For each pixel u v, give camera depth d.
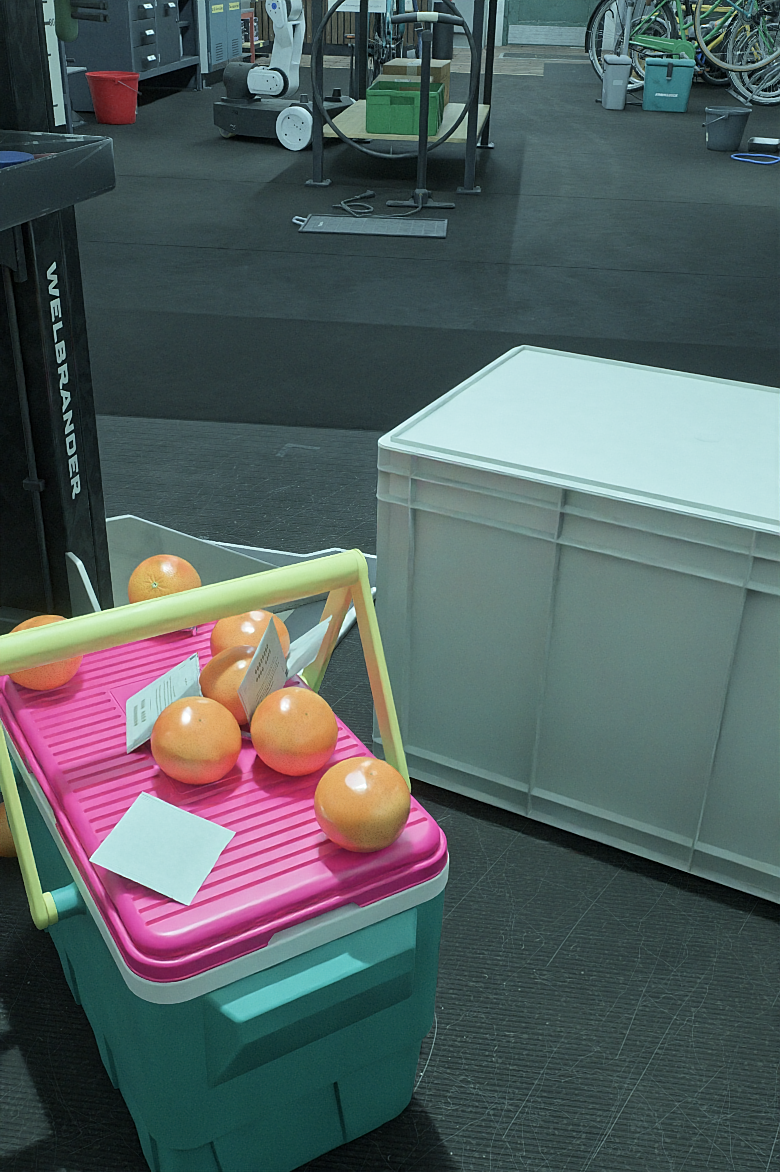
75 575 1.411
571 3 12.530
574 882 1.238
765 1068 1.036
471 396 1.334
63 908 0.833
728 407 1.322
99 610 1.392
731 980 1.124
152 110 6.997
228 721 0.867
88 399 1.411
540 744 1.279
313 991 0.780
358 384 2.646
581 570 1.162
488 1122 0.981
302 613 1.700
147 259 3.670
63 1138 0.958
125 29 6.540
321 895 0.787
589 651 1.198
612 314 3.236
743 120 6.001
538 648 1.226
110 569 1.535
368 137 4.820
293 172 5.170
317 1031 0.827
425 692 1.325
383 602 1.295
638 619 1.155
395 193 4.782
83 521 1.444
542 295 3.399
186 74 7.987
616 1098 1.005
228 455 2.257
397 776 0.804
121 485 2.119
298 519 2.011
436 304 3.283
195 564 1.599
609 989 1.111
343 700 1.528
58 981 1.103
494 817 1.328
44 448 1.359
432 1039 1.054
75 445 1.396
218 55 8.214
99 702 0.966
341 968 0.794
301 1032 0.809
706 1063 1.039
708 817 1.215
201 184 4.854
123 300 3.239
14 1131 0.962
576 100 8.074
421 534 1.235
